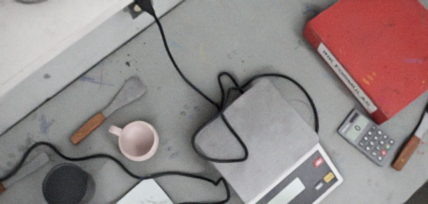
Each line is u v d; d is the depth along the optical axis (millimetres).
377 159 956
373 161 966
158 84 1025
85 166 970
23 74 482
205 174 962
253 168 878
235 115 911
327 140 981
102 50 1027
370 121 984
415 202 1806
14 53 480
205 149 890
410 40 981
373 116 983
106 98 1016
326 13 1003
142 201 935
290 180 894
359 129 978
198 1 1088
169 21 1073
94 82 1028
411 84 950
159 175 947
